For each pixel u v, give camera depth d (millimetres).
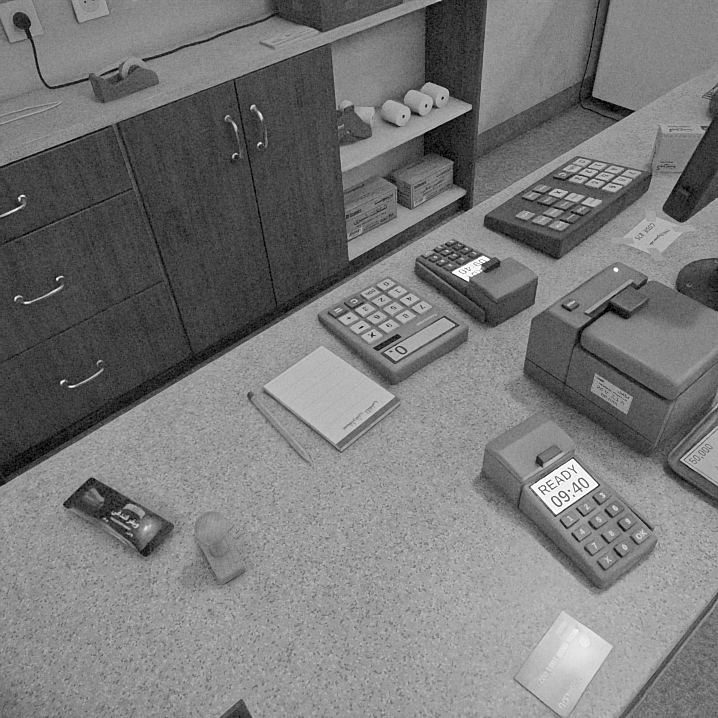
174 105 1675
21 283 1643
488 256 1010
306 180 2097
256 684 621
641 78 3115
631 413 757
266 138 1858
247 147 1886
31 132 1516
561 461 733
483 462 760
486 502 745
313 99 1955
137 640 656
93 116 1559
